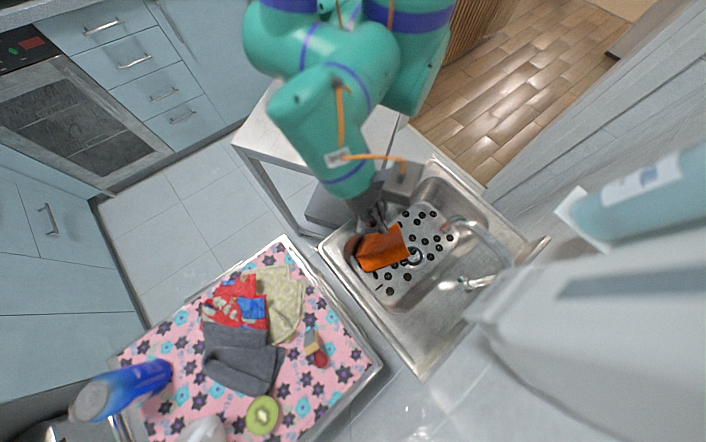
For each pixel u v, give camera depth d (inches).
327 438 20.03
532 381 8.50
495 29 84.16
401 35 13.31
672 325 3.95
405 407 15.03
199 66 49.44
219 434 15.09
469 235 25.08
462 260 20.91
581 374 5.46
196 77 50.57
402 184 12.23
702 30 22.17
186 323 18.37
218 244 54.99
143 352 17.53
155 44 42.44
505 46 88.07
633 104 28.92
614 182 10.96
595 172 26.48
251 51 13.66
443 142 68.96
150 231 55.80
